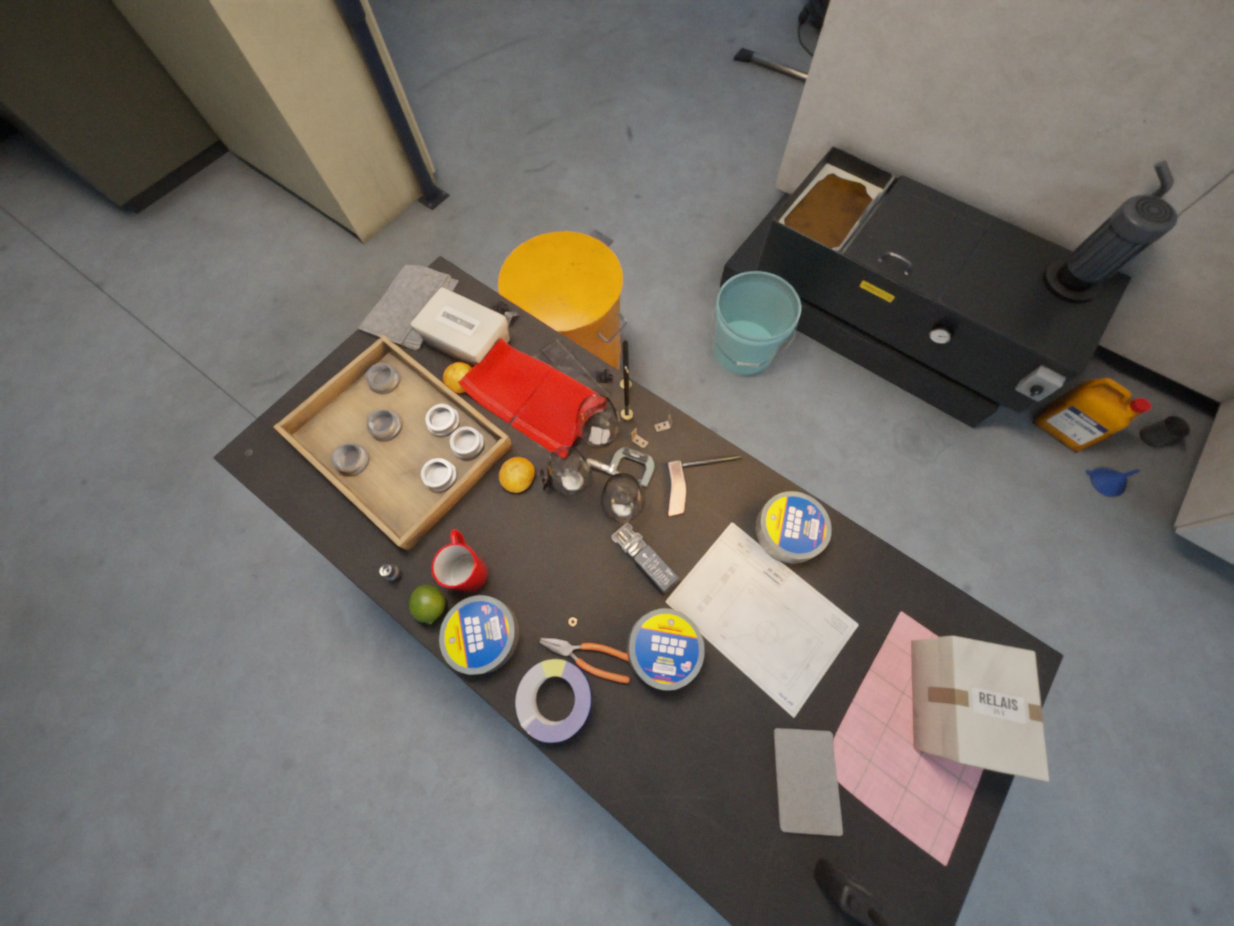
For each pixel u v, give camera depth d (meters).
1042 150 1.644
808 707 0.925
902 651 0.957
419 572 1.025
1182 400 2.055
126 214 2.499
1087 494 1.916
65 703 1.700
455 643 0.928
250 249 2.411
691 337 2.199
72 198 2.541
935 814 0.862
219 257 2.395
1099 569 1.814
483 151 2.635
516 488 1.063
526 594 1.006
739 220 2.440
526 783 1.595
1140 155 1.518
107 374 2.166
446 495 1.032
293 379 2.146
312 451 1.120
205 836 1.558
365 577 1.022
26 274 2.368
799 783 0.874
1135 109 1.453
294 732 1.657
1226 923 1.455
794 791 0.870
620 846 1.532
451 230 2.441
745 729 0.914
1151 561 1.823
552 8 3.073
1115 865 1.504
